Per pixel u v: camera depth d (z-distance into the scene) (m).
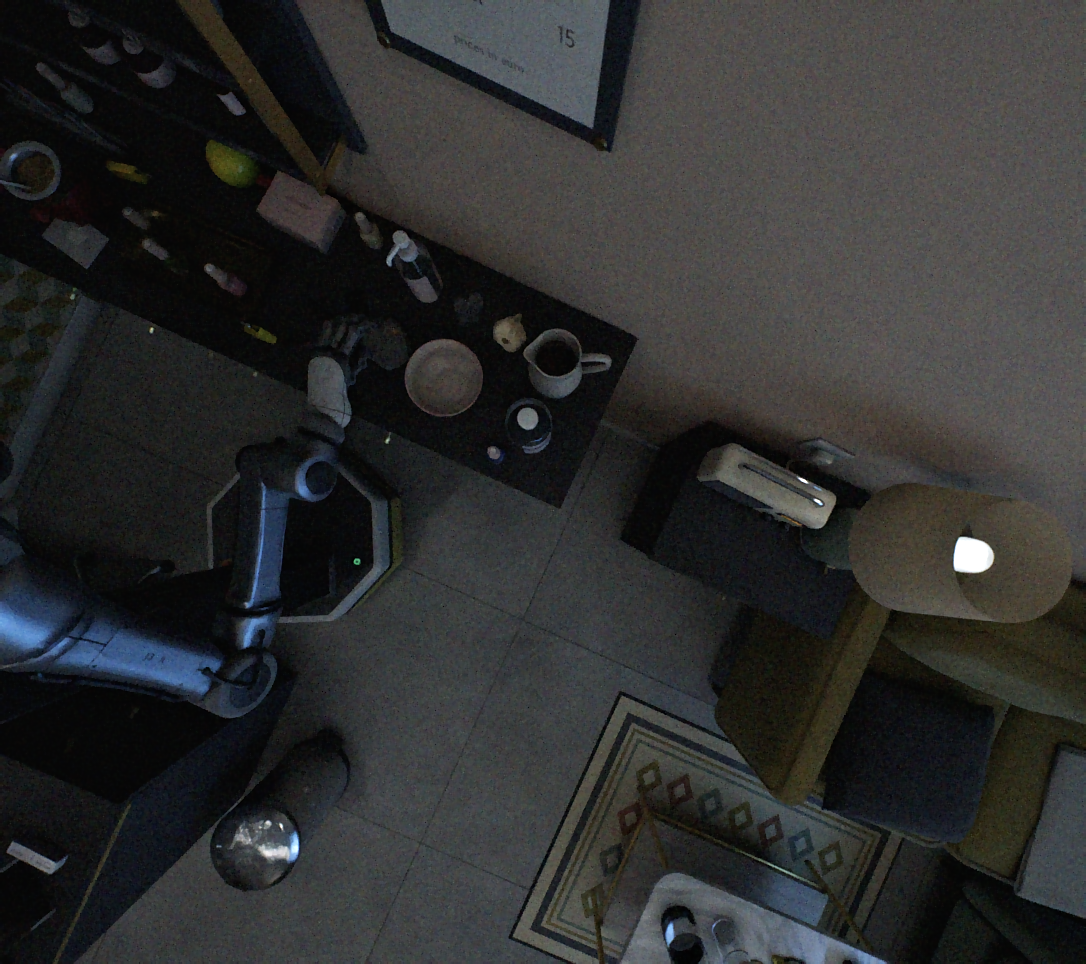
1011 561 0.749
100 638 0.503
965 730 1.146
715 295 0.610
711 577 1.083
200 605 0.874
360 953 1.666
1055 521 0.653
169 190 0.812
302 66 0.508
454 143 0.546
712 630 1.709
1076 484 0.666
